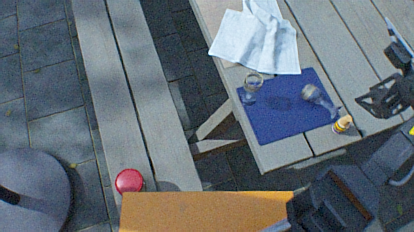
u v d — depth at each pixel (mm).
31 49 1847
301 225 453
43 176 1474
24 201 1414
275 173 1597
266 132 880
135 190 989
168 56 1857
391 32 591
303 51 998
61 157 1593
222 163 1607
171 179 1120
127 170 1013
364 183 482
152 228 789
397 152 502
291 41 1005
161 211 807
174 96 1753
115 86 1263
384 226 1509
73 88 1752
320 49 1004
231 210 813
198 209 812
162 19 1966
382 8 1088
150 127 1197
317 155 866
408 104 645
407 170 1624
